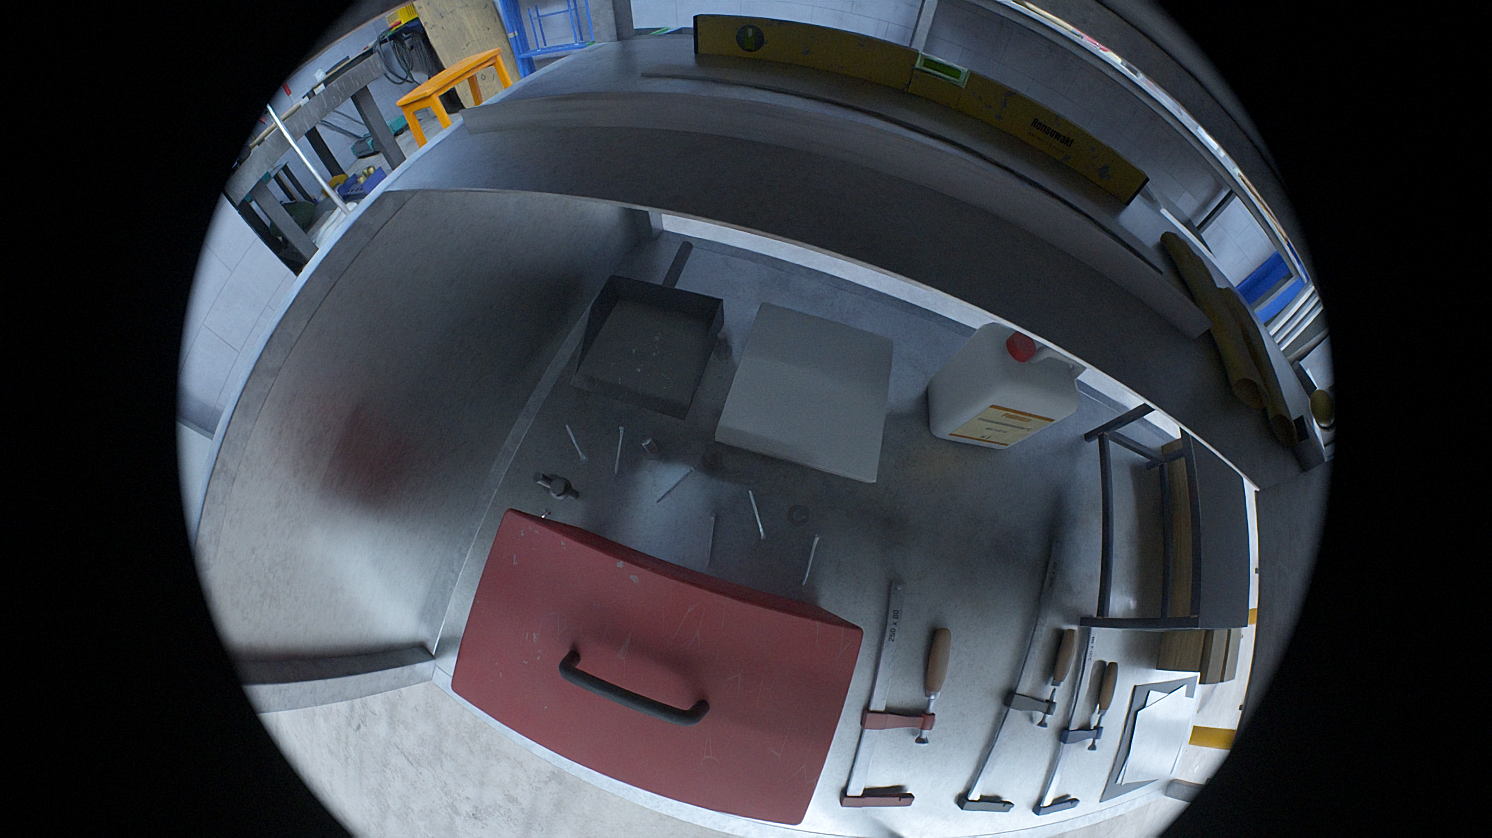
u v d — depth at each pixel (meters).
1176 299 0.172
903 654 0.483
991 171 0.178
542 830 0.447
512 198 0.404
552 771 0.526
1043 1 0.167
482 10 1.095
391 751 0.442
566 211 0.524
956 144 0.246
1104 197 0.269
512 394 0.565
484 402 0.501
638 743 0.267
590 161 0.201
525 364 0.575
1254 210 0.429
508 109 0.211
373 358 0.285
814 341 0.669
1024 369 0.445
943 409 0.583
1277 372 0.224
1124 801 0.289
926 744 0.400
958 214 0.198
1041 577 0.532
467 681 0.268
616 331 0.677
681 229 1.152
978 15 0.897
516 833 0.426
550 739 0.257
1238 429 0.156
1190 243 0.298
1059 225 0.186
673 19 1.336
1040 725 0.403
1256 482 0.137
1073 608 0.506
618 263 0.750
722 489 0.574
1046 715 0.409
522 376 0.577
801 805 0.247
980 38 0.999
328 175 1.496
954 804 0.366
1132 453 0.647
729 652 0.312
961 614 0.508
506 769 0.507
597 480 0.566
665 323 0.689
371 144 1.551
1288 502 0.093
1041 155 0.281
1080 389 0.706
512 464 0.565
